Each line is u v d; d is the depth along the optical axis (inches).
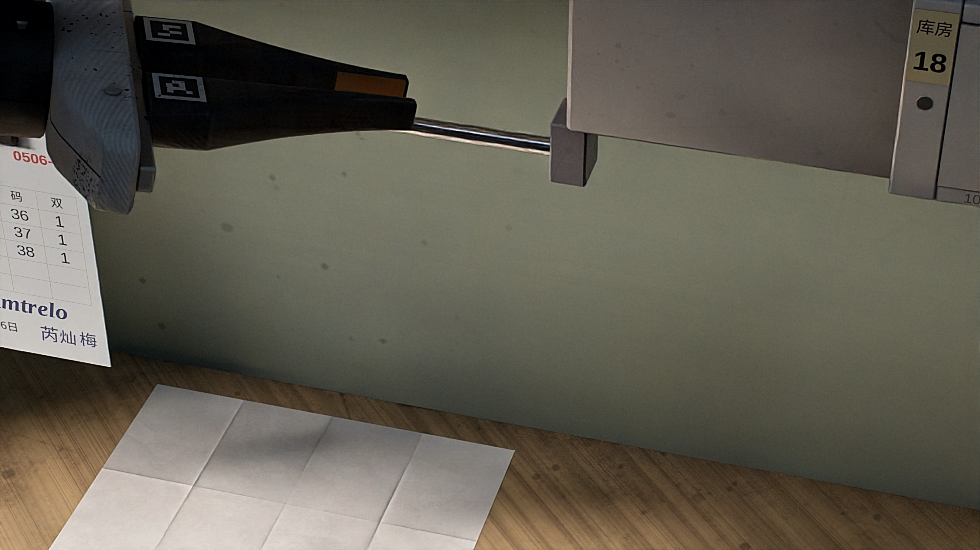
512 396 51.44
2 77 28.27
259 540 48.34
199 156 49.80
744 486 49.81
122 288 52.97
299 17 46.70
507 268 49.17
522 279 49.24
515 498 49.48
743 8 32.34
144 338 53.77
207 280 52.01
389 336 51.42
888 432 48.86
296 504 49.31
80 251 40.10
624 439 51.24
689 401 49.98
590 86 33.93
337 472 50.21
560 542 48.28
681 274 47.88
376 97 30.19
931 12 30.02
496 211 48.30
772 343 48.29
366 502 49.36
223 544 48.23
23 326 41.70
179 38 30.16
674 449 50.98
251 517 48.96
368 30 46.39
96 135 27.18
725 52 32.88
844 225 45.89
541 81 45.90
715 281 47.72
